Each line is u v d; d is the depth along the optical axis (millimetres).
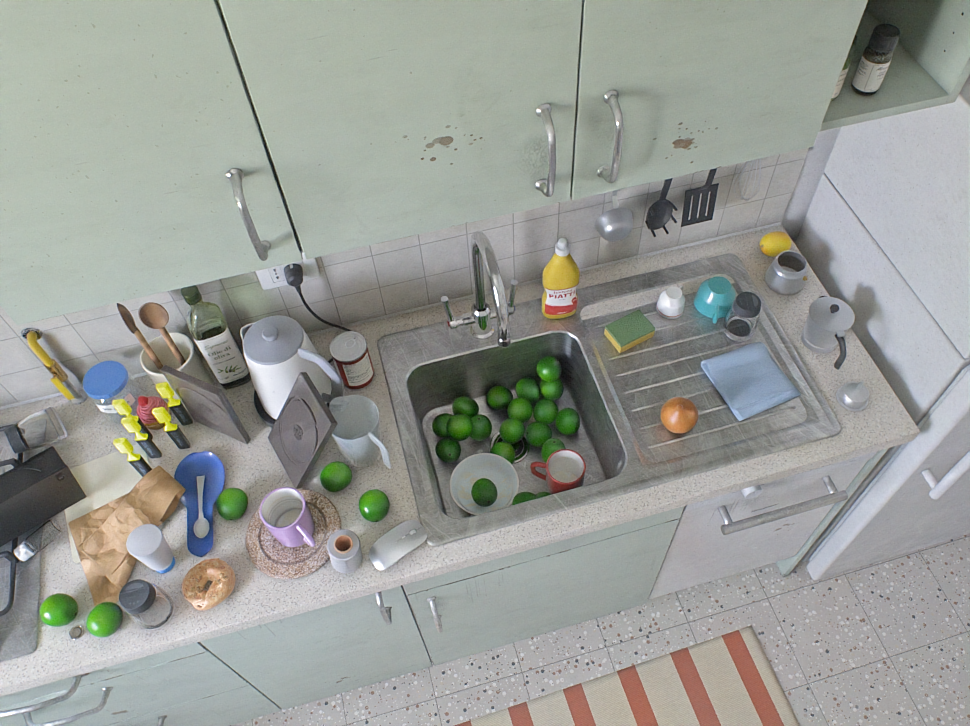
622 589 1992
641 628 2274
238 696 1844
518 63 962
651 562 1878
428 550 1470
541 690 2188
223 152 949
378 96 946
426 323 1767
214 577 1433
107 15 785
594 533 1617
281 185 1012
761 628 2263
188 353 1648
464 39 916
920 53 1304
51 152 887
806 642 2237
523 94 1001
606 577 1876
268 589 1437
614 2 930
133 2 782
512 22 915
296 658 1738
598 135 1091
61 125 864
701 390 1649
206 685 1721
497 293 1386
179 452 1603
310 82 906
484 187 1110
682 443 1583
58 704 1573
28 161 888
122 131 890
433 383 1767
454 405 1789
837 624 2262
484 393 1847
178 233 1028
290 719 2165
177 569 1464
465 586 1661
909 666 2191
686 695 2165
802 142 1214
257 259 1102
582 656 2236
